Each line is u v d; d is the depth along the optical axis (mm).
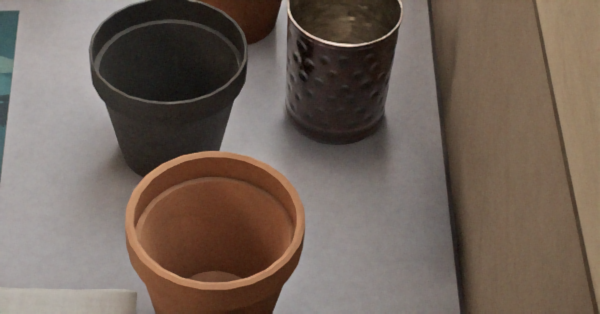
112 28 926
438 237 914
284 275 774
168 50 958
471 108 878
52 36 1048
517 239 712
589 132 578
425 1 1099
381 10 964
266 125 986
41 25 1057
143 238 807
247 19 1022
